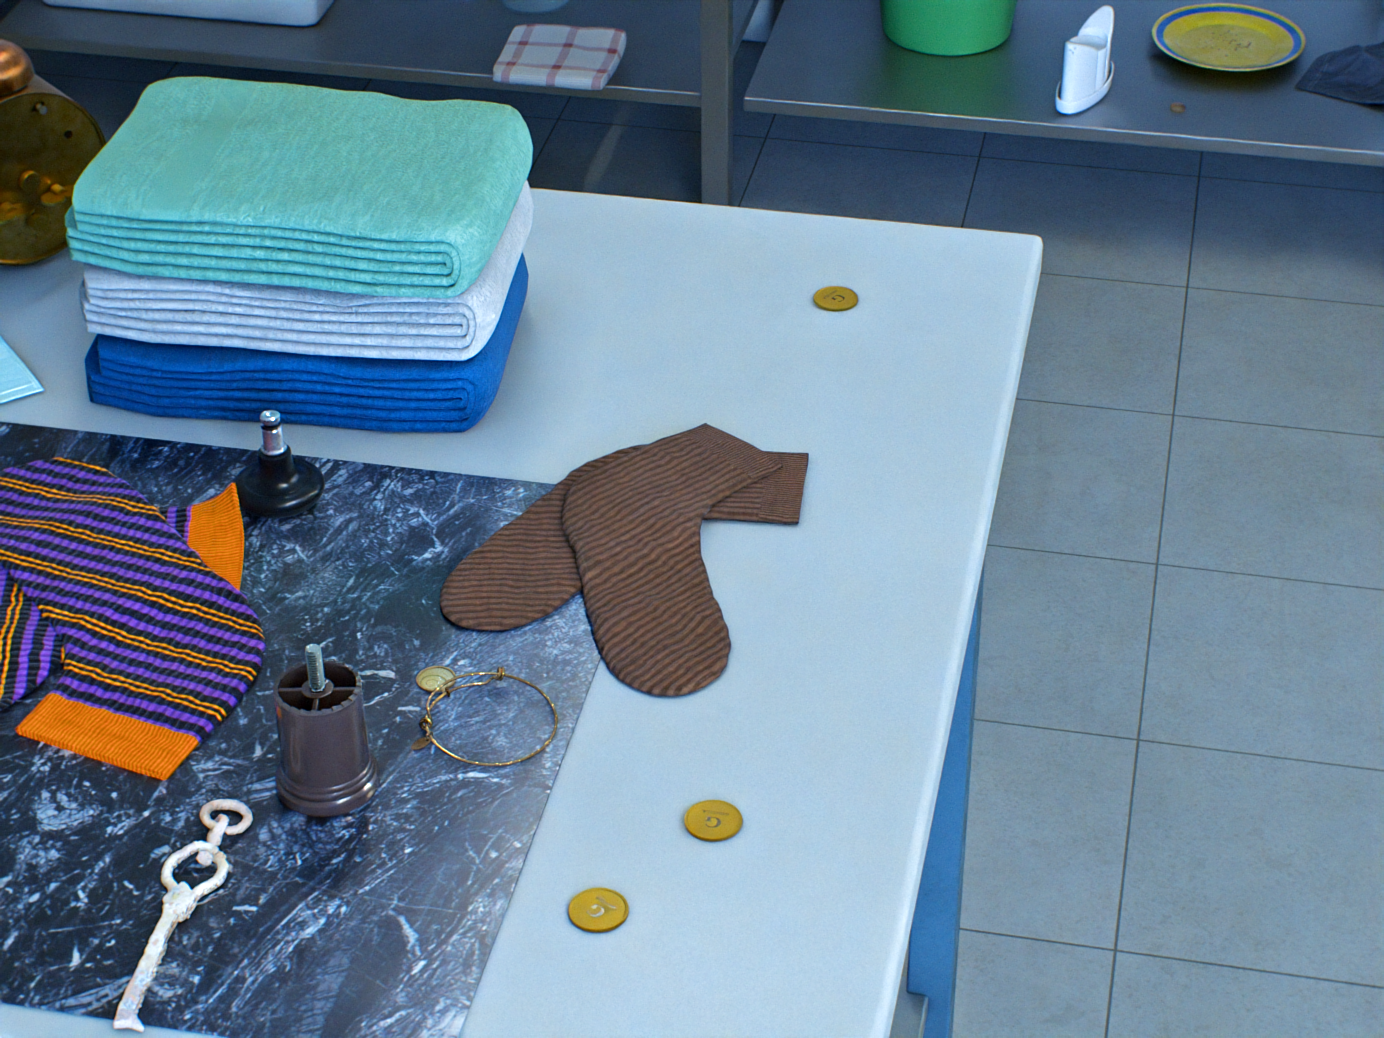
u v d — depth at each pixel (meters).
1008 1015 2.347
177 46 3.520
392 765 1.302
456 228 1.456
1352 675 2.728
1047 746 2.642
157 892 1.231
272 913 1.219
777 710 1.336
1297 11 3.575
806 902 1.224
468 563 1.429
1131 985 2.375
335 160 1.512
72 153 1.682
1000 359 1.603
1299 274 3.387
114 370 1.547
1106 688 2.715
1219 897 2.465
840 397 1.570
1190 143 3.291
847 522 1.467
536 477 1.506
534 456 1.523
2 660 1.363
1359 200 3.543
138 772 1.299
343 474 1.507
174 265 1.498
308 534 1.460
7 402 1.574
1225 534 2.930
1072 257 3.427
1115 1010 2.350
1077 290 3.360
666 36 3.530
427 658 1.370
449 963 1.192
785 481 1.492
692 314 1.649
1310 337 3.263
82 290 1.541
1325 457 3.051
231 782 1.293
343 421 1.543
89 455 1.525
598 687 1.352
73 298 1.671
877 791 1.286
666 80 3.424
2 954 1.199
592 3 3.617
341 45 3.517
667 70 3.448
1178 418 3.119
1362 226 3.486
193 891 1.222
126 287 1.510
